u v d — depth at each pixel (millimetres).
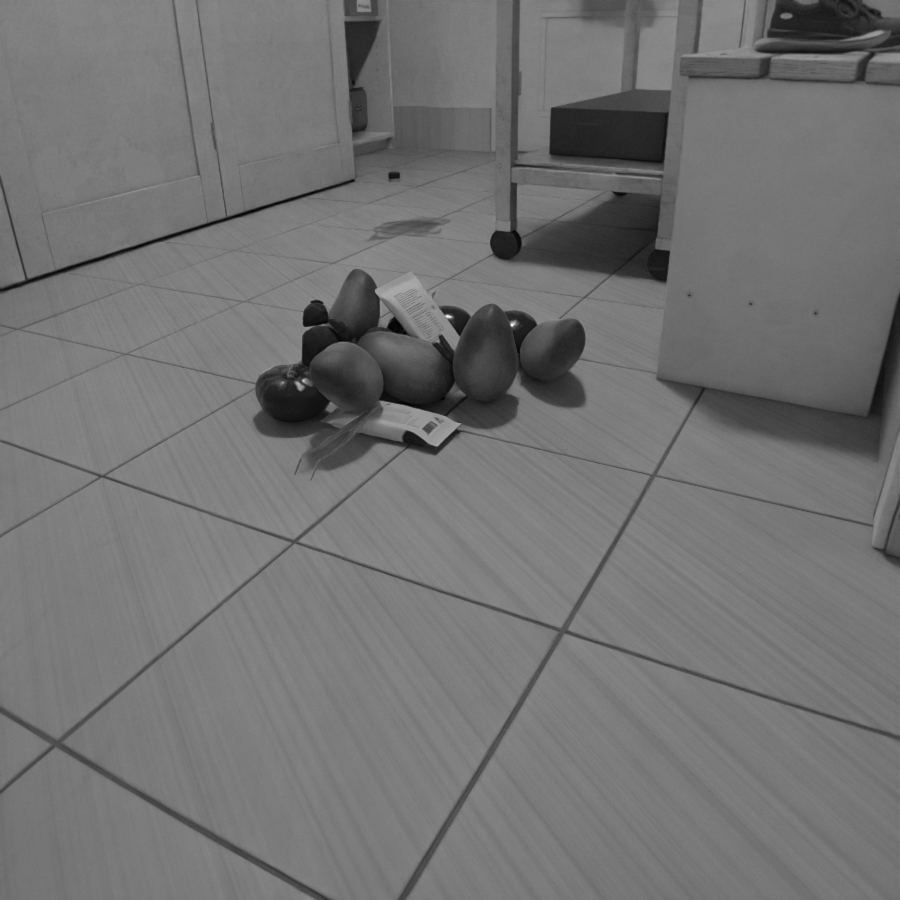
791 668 645
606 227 2035
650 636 684
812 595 726
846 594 726
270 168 2305
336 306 1197
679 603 722
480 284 1607
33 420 1092
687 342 1121
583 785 550
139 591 753
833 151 923
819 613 704
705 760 566
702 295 1080
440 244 1905
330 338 1117
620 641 680
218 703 625
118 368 1253
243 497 901
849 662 648
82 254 1803
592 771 561
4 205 1605
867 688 622
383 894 482
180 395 1155
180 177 2021
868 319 988
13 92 1571
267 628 703
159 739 593
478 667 656
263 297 1565
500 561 785
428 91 3302
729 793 540
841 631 682
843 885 476
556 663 658
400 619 711
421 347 1076
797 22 1219
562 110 1666
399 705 621
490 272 1684
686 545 801
